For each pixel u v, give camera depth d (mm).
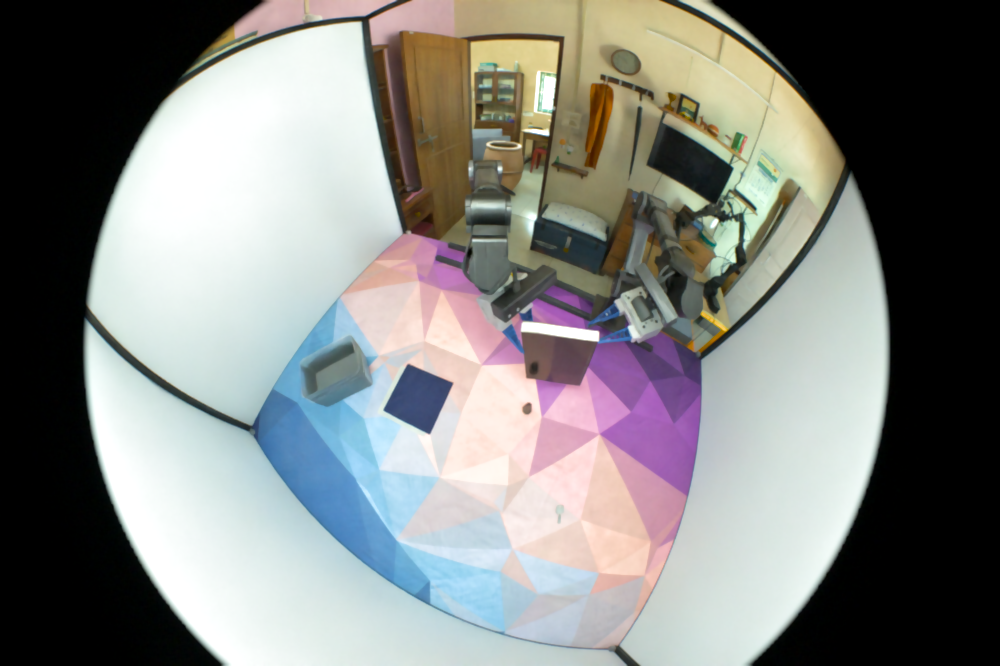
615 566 403
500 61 1987
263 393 600
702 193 1096
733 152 594
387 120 984
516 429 611
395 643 180
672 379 672
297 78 190
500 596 385
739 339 488
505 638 300
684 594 223
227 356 424
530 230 2371
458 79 1155
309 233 582
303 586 193
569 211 1821
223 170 195
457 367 697
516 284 332
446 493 527
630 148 1249
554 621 331
